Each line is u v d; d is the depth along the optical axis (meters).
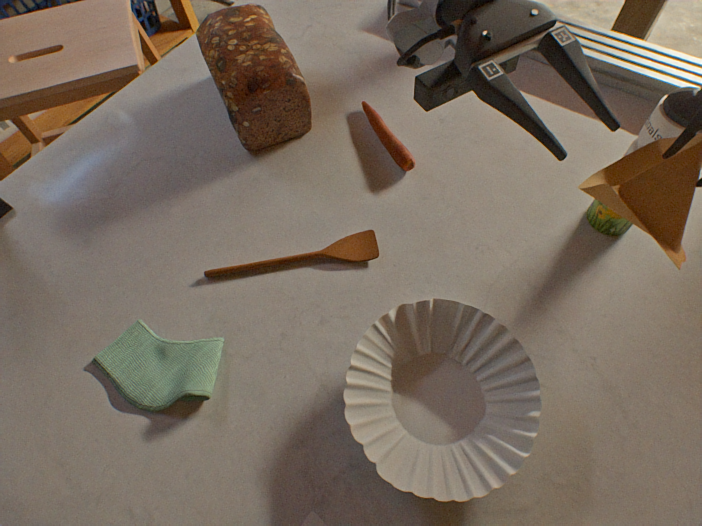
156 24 1.829
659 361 0.534
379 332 0.528
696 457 0.482
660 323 0.557
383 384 0.526
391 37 0.423
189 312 0.594
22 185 0.717
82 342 0.580
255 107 0.654
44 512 0.484
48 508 0.486
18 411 0.539
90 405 0.539
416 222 0.648
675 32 2.038
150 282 0.619
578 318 0.565
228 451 0.506
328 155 0.720
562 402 0.516
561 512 0.463
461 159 0.703
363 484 0.484
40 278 0.630
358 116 0.760
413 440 0.500
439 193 0.672
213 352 0.550
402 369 0.543
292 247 0.637
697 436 0.492
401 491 0.479
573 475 0.479
